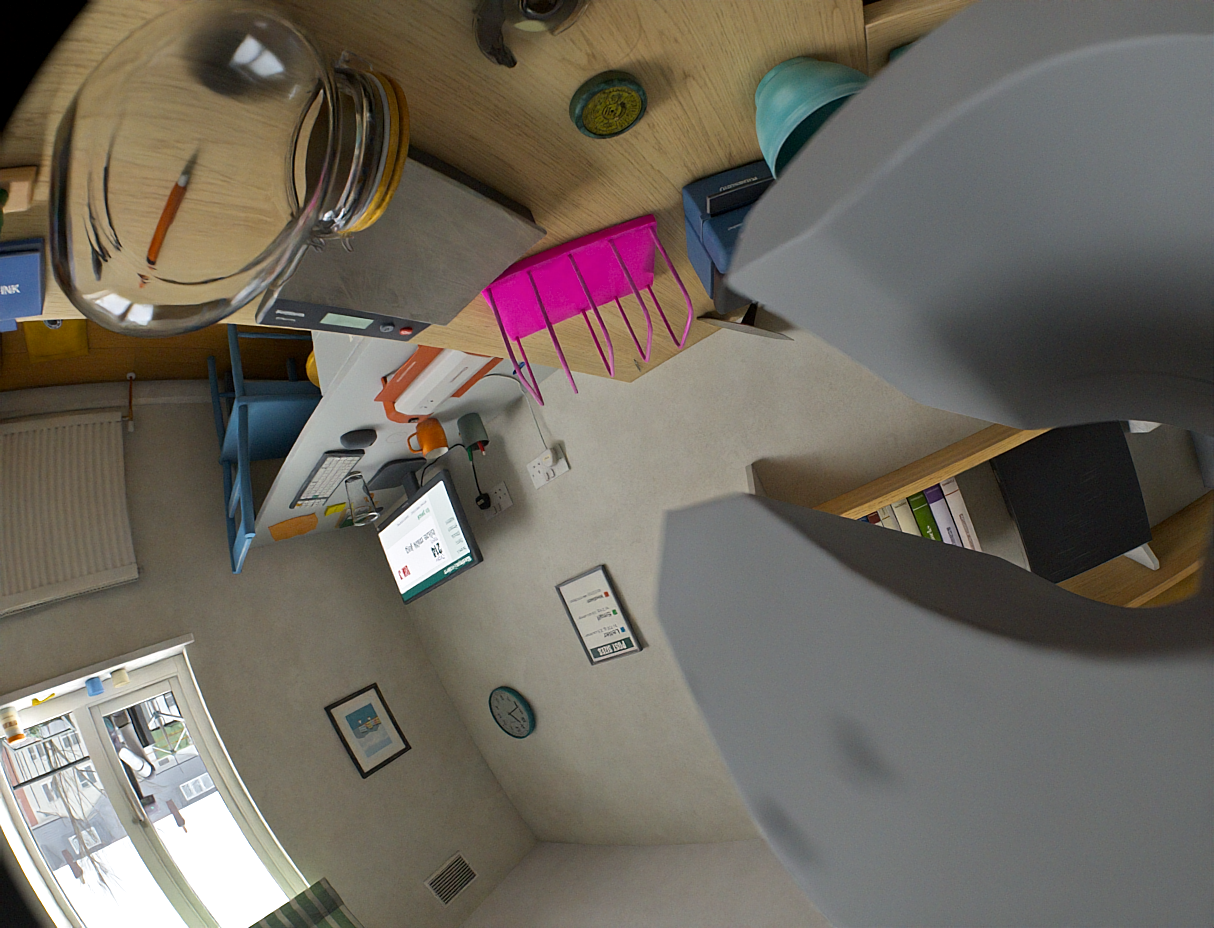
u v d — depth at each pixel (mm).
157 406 861
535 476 1327
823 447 1048
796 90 308
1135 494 630
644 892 1161
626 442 1218
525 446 1337
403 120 181
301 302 314
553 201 429
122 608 607
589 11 214
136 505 737
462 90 238
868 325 61
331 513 1295
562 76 271
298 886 790
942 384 74
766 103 338
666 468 1189
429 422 1105
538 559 1377
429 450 1094
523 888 1318
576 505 1299
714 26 265
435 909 1081
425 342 559
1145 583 629
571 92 293
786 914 888
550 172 383
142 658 619
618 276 624
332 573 1428
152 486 810
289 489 975
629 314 799
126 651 578
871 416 1000
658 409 1174
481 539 1455
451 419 1201
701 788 1300
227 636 946
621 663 1325
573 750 1461
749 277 58
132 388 750
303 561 1328
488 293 501
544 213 442
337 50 141
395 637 1579
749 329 928
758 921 896
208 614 906
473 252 389
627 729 1359
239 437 858
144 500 771
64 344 369
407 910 992
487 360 880
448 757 1528
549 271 532
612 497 1255
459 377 878
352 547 1555
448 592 1561
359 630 1443
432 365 812
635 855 1386
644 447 1202
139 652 612
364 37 145
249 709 917
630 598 1280
